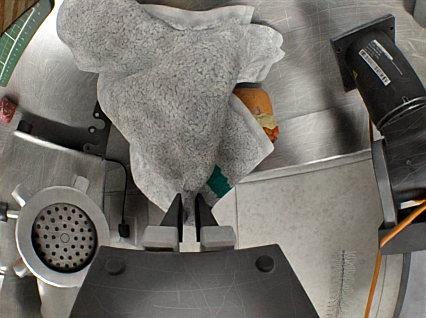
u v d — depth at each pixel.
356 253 0.151
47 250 0.089
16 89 0.112
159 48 0.071
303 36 0.107
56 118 0.200
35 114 0.174
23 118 0.173
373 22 0.065
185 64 0.063
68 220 0.117
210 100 0.066
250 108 0.149
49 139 0.266
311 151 0.217
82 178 0.144
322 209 0.201
